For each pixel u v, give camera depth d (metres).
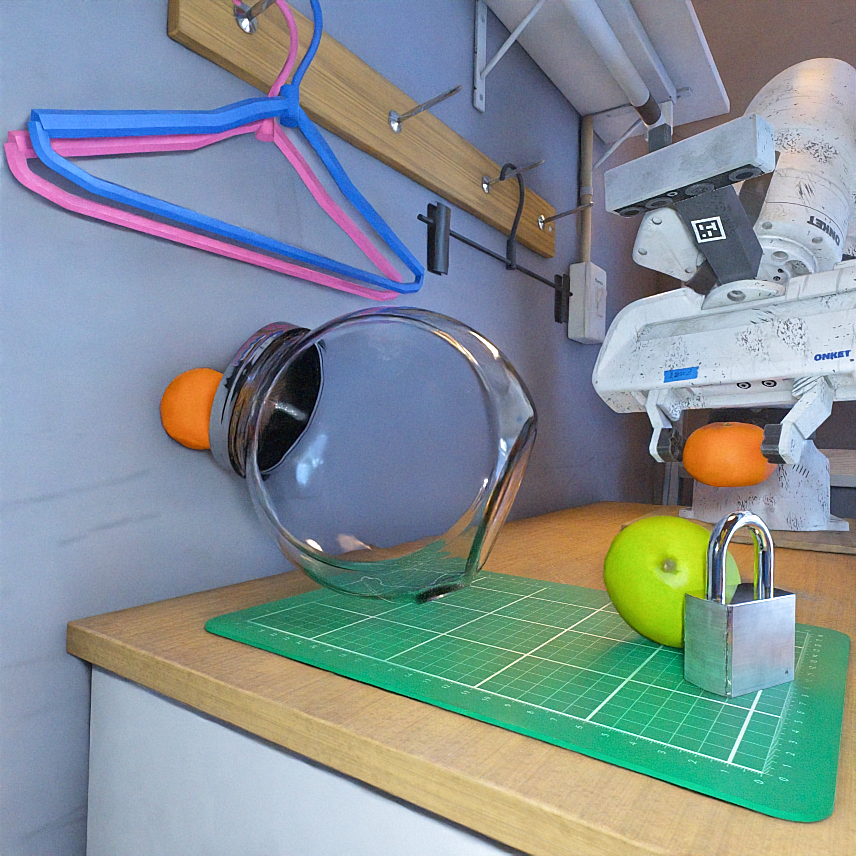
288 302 0.493
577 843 0.182
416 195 0.632
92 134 0.305
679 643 0.307
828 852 0.169
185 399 0.382
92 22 0.366
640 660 0.302
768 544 0.285
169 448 0.410
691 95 0.918
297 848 0.267
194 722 0.309
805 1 1.233
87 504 0.367
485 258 0.750
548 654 0.308
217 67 0.437
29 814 0.344
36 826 0.347
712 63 0.861
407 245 0.621
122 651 0.320
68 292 0.357
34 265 0.342
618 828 0.177
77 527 0.363
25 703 0.341
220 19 0.422
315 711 0.246
